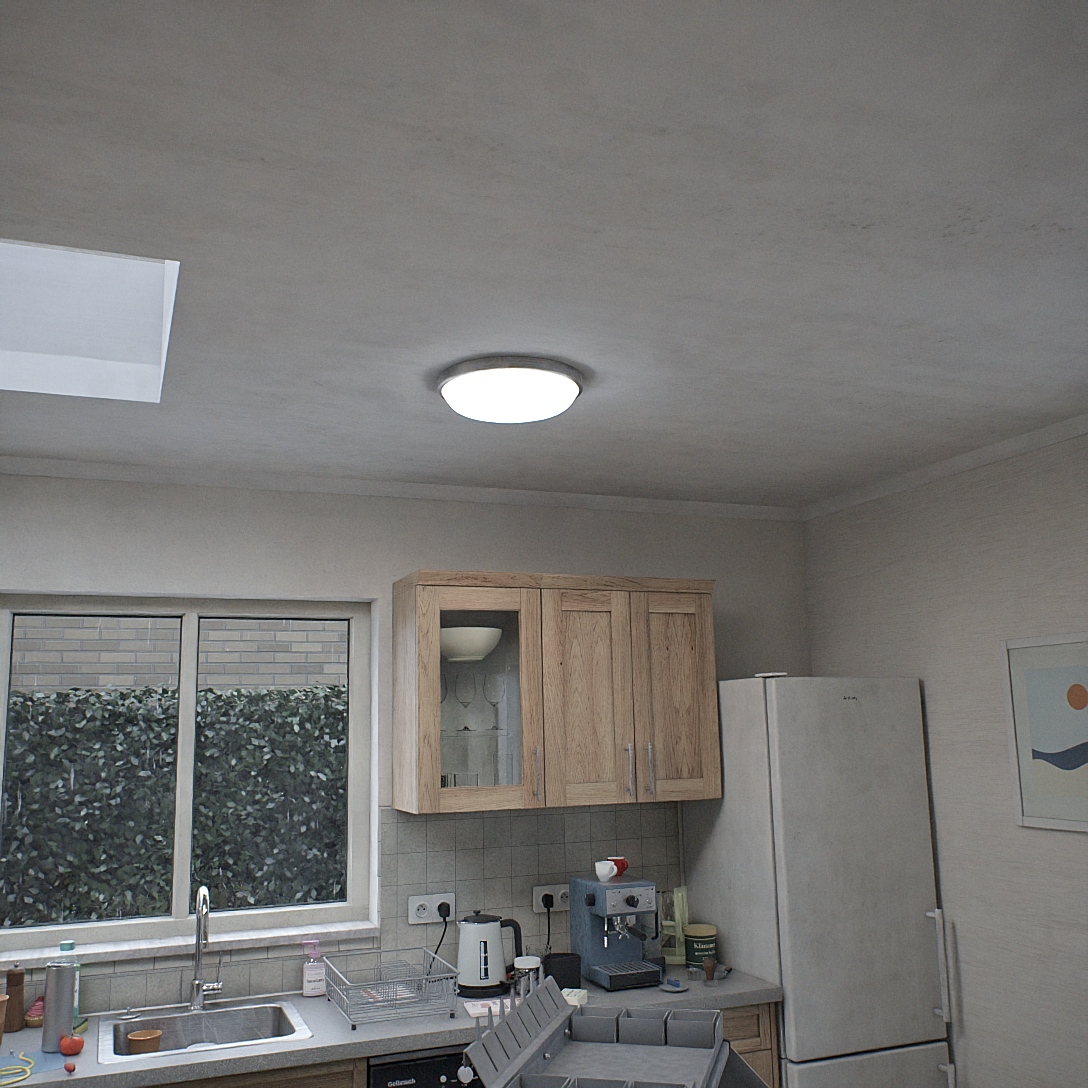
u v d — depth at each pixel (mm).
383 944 3472
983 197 1767
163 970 3222
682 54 1372
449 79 1414
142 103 1453
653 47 1356
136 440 3115
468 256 1946
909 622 3752
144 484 3438
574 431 3119
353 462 3425
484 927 3300
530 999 2464
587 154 1607
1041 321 2328
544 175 1666
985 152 1626
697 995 3216
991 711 3385
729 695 3676
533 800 3402
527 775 3408
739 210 1794
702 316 2258
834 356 2524
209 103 1457
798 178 1692
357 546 3664
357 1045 2811
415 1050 2896
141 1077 2614
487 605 3452
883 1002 3393
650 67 1398
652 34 1331
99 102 1449
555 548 3937
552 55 1368
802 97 1472
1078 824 3034
